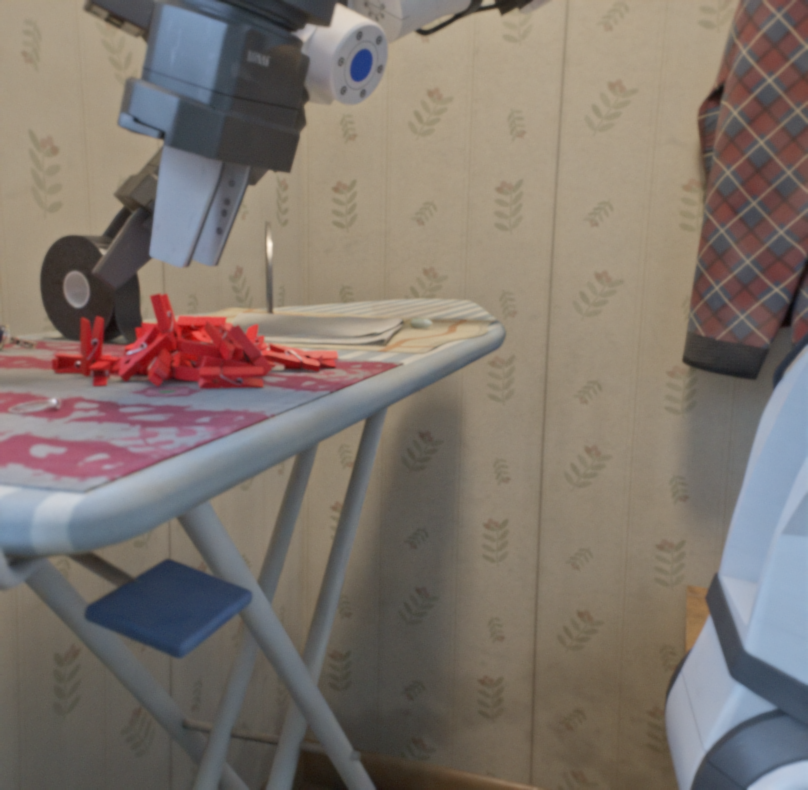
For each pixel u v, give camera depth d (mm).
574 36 1309
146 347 529
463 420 1448
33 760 959
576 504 1414
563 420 1399
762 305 1208
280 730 1548
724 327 1216
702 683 598
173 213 483
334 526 1548
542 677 1476
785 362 612
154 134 430
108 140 994
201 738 901
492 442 1439
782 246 1191
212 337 545
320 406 478
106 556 1042
